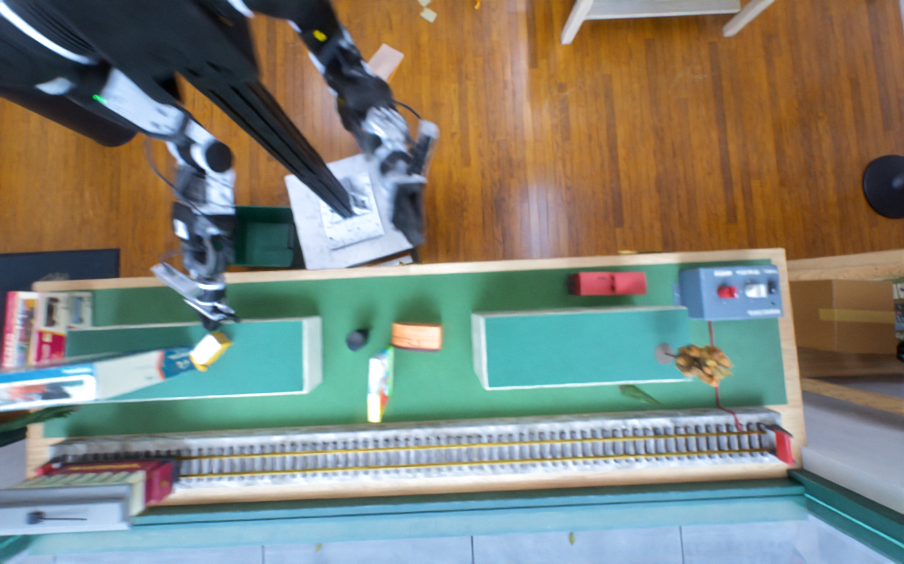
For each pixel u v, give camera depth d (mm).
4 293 1403
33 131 1457
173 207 465
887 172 1404
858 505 626
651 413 750
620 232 1417
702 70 1467
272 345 674
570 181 1434
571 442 701
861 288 1022
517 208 1426
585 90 1463
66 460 716
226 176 483
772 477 750
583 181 1434
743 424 720
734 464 715
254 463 718
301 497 751
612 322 615
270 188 1436
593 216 1423
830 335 1027
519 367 610
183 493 752
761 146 1442
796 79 1463
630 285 682
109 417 764
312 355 710
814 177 1432
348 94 383
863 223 1417
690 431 710
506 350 612
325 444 712
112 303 782
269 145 492
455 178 1436
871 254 874
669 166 1437
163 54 275
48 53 255
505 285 782
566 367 610
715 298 709
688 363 528
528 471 715
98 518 553
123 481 591
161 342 675
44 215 1431
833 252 1408
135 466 646
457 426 726
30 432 763
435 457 717
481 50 1477
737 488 719
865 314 1016
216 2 258
